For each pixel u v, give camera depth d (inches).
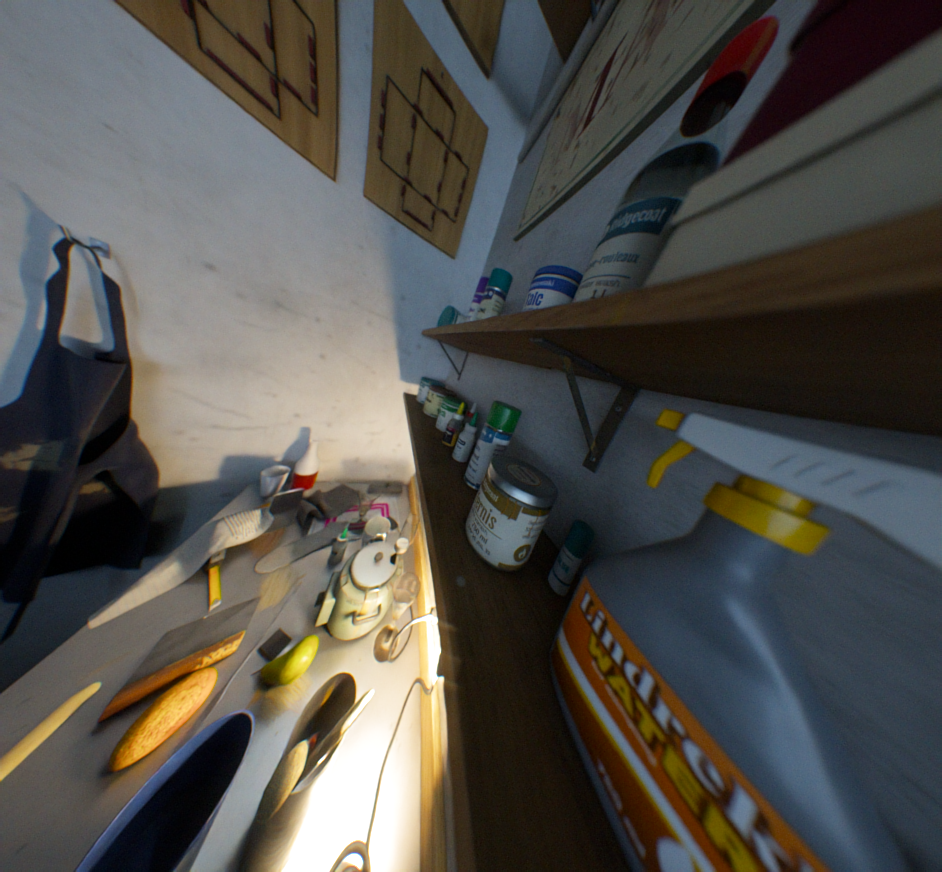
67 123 26.80
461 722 6.65
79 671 21.81
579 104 24.79
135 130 27.57
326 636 24.75
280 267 32.56
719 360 5.23
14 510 31.97
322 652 23.84
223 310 32.05
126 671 21.84
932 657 6.72
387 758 20.75
